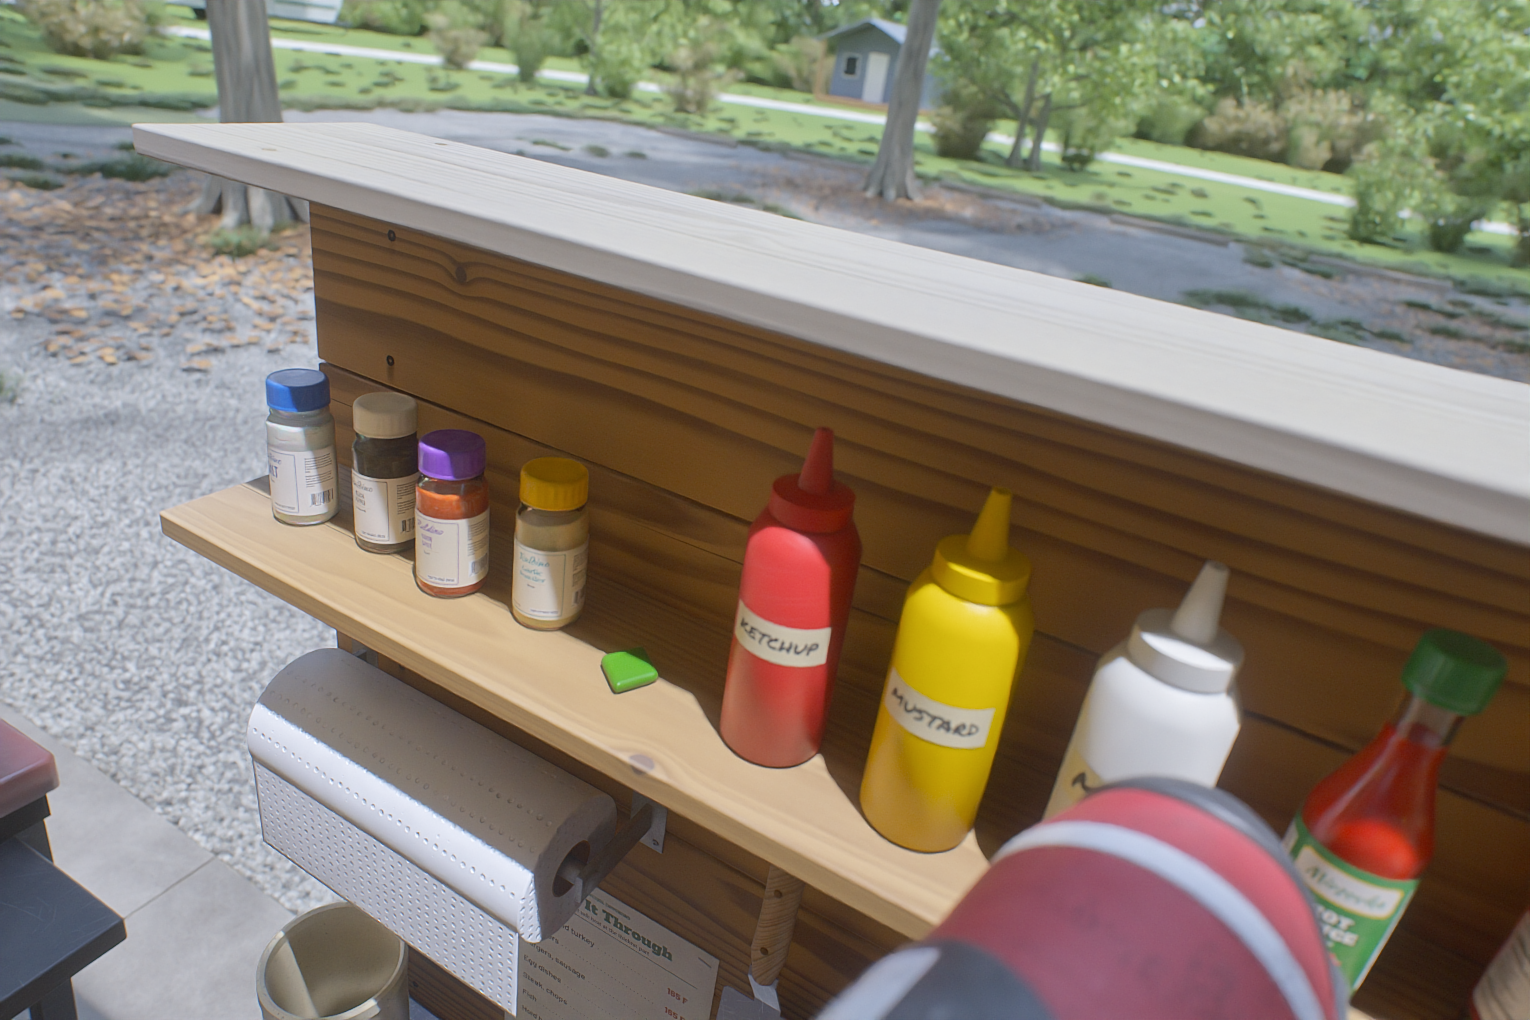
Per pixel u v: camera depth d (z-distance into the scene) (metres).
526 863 0.615
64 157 9.185
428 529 0.587
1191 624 0.377
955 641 0.414
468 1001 0.946
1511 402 0.396
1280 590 0.444
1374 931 0.381
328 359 0.731
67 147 9.717
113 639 2.815
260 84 7.233
